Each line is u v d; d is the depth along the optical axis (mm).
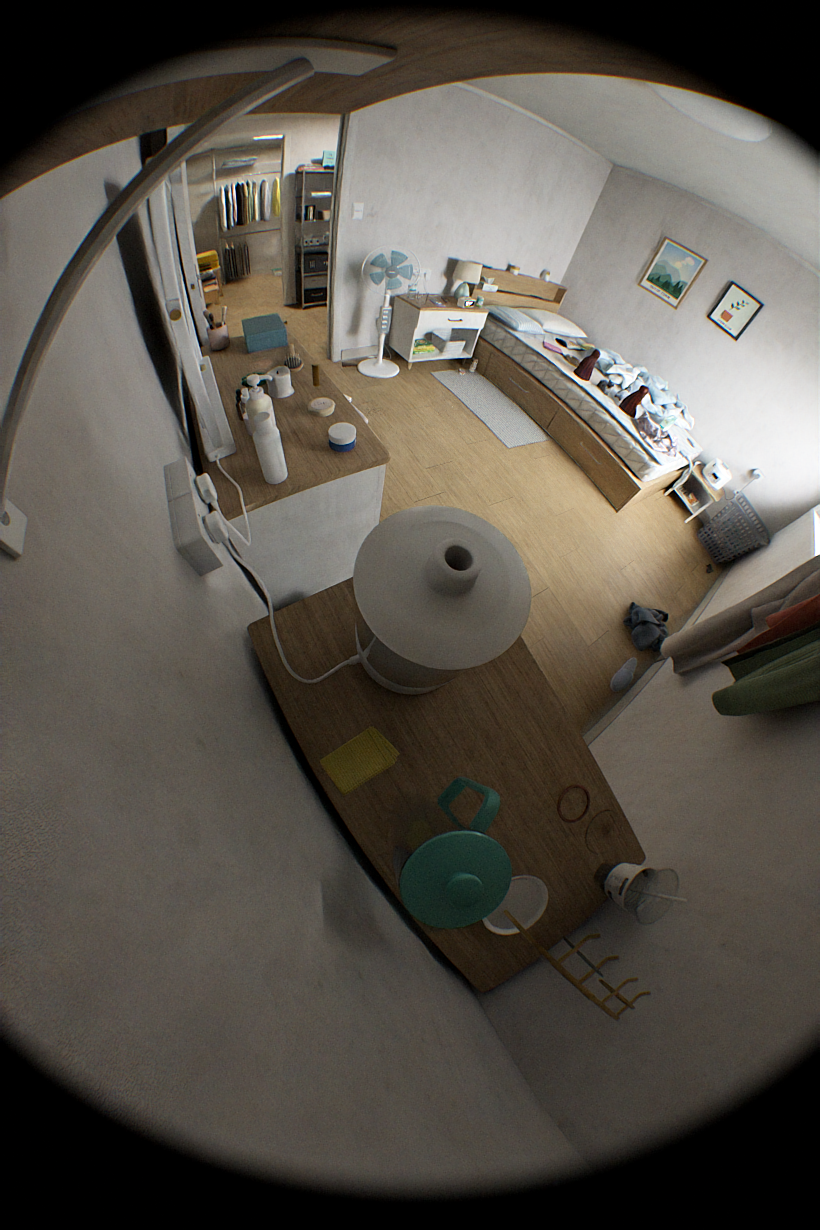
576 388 1714
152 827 95
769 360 998
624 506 1836
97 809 70
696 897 269
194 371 439
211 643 326
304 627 504
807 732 346
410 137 572
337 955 146
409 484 1657
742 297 864
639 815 589
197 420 697
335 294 1542
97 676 111
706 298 1105
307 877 210
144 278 345
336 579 1187
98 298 147
